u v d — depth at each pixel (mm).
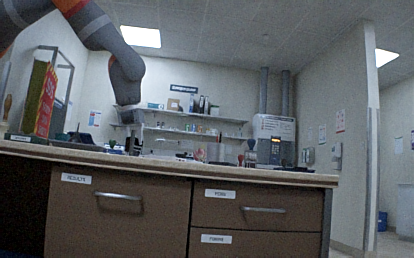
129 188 797
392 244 3503
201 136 4741
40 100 929
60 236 745
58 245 740
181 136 4817
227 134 4938
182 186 821
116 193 790
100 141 4603
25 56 2761
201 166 810
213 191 831
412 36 3350
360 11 3046
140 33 4143
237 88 5099
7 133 775
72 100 4326
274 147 4666
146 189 804
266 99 4920
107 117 4682
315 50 4168
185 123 4862
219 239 811
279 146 4681
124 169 778
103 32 959
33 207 1264
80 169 785
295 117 5023
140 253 772
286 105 4937
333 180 863
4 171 1267
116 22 3853
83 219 764
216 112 4764
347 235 3049
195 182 828
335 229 3316
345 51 3533
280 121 4757
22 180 1276
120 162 780
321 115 4059
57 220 751
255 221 835
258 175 831
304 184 847
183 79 4980
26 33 2706
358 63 3221
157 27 3938
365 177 2885
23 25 922
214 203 826
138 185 803
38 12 930
